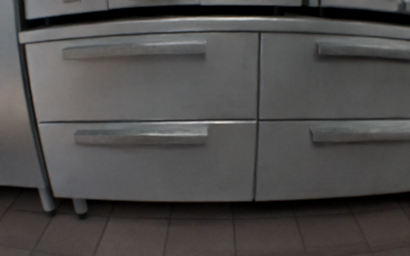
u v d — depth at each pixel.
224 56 0.817
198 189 0.958
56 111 0.885
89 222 1.079
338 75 0.822
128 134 0.867
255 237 1.005
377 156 0.903
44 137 0.916
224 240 0.999
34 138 0.928
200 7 1.147
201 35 0.800
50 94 0.867
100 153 0.927
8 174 0.974
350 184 0.940
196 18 0.781
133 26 0.789
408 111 0.849
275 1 0.774
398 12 0.798
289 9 1.077
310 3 0.789
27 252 0.923
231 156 0.916
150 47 0.781
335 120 0.872
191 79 0.842
